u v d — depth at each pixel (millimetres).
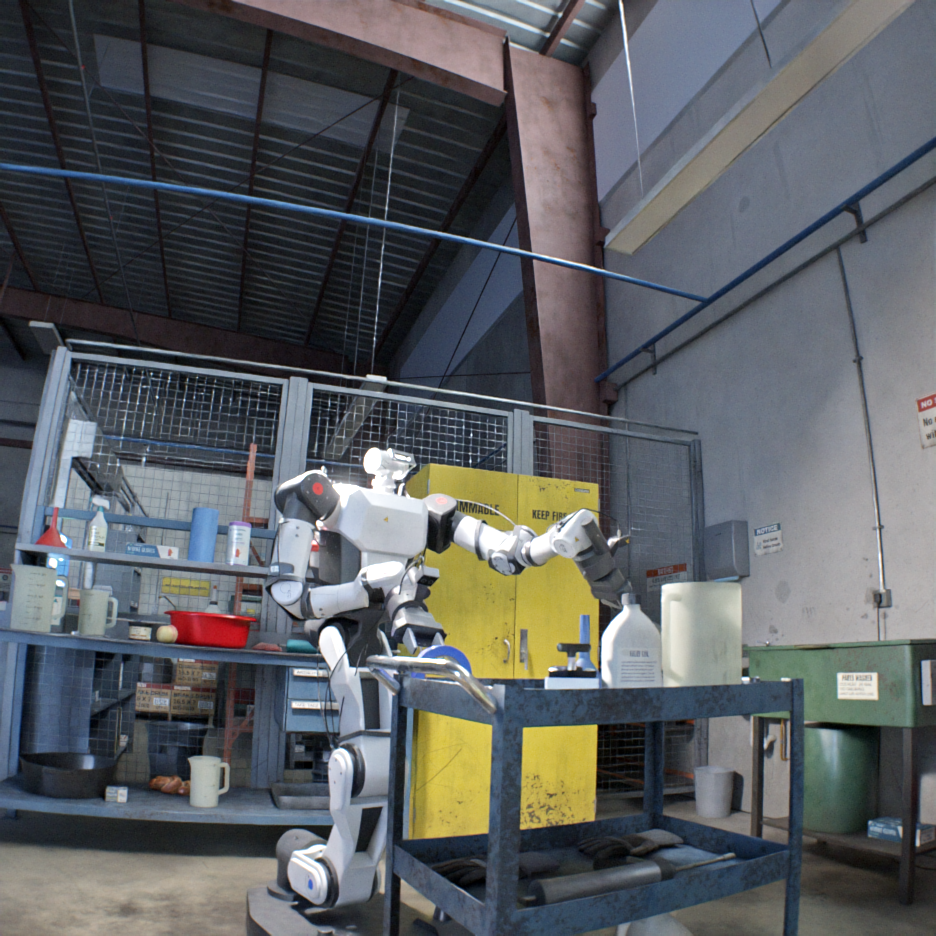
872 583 3148
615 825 1582
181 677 7448
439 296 12062
